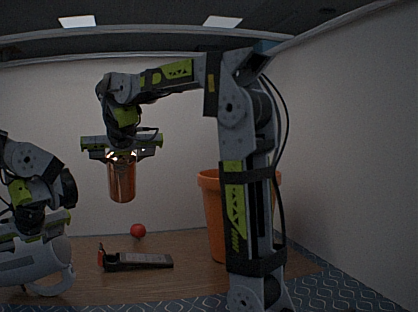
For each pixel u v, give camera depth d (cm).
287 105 111.3
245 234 38.3
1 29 377.7
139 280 81.6
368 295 66.4
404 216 60.2
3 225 46.5
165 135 123.2
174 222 127.7
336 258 85.5
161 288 77.5
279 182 91.6
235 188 38.7
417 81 54.2
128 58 115.8
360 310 60.5
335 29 79.4
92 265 89.5
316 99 93.2
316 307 64.9
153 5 400.1
